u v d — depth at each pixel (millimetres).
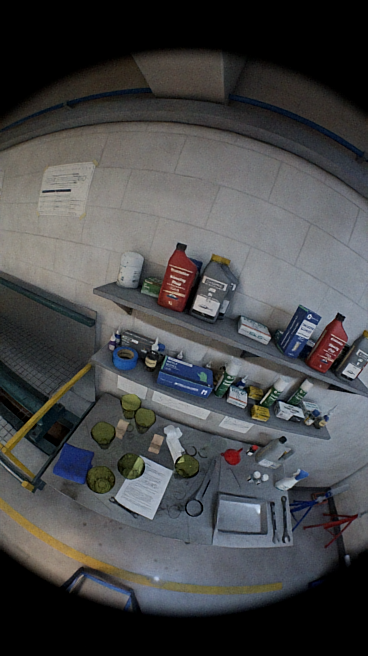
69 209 674
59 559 456
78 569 417
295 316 586
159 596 422
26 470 502
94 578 401
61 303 846
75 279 836
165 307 629
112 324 906
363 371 725
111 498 583
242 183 526
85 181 602
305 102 275
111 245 727
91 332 881
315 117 303
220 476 841
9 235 790
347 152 339
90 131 475
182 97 334
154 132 470
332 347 522
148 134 477
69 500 899
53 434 912
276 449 863
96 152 531
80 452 720
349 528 767
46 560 403
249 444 1095
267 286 680
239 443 1088
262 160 465
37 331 993
